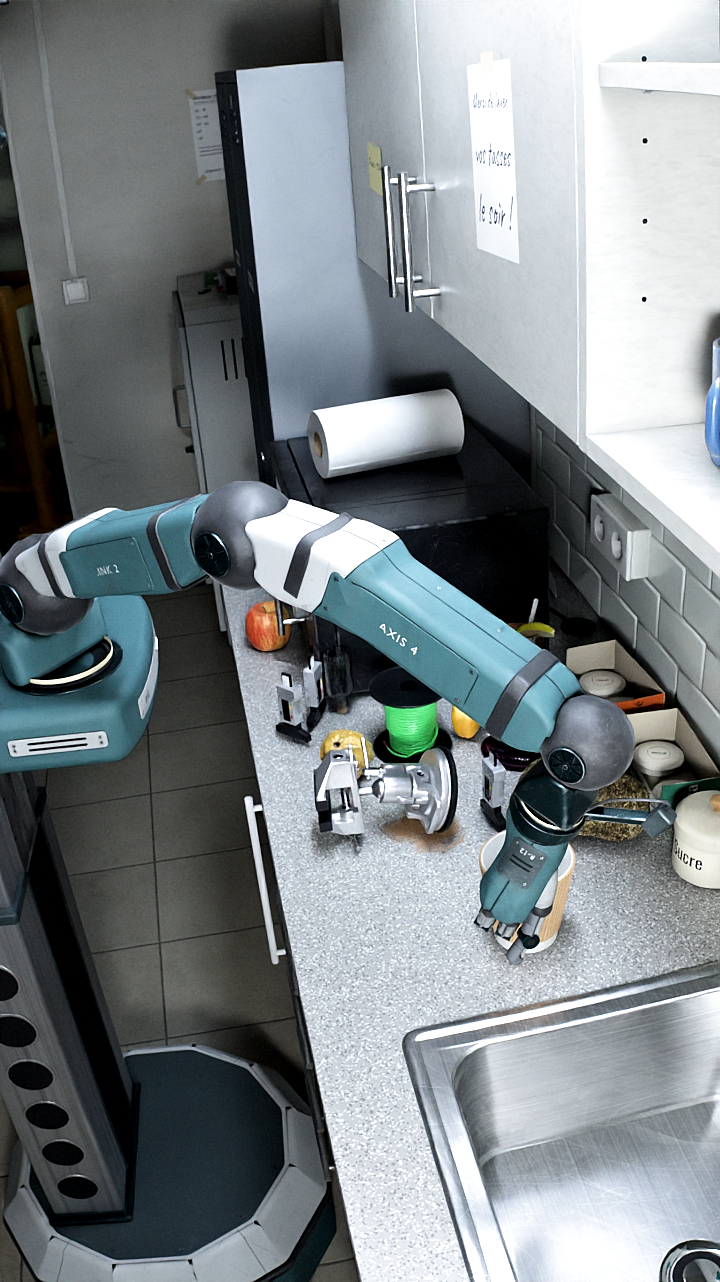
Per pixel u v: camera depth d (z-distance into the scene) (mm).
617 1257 1054
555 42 811
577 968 1192
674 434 912
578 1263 1053
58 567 1130
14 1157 1801
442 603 907
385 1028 1140
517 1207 1119
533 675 874
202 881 2729
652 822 919
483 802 1425
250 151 1741
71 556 1111
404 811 1457
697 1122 1190
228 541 963
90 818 2978
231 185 2114
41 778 3156
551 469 1990
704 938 1213
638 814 929
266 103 1707
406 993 1181
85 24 3146
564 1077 1156
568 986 1171
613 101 787
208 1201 1661
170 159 3411
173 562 1026
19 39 3128
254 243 1819
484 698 888
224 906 2645
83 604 1222
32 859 1422
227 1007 2362
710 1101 1213
